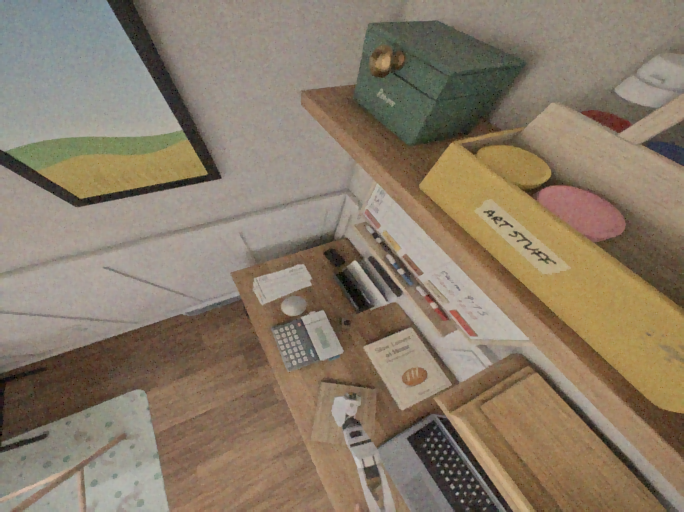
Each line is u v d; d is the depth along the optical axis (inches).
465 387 18.74
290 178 27.56
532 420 17.16
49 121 13.60
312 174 28.41
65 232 22.48
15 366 50.95
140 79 13.37
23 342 42.08
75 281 30.57
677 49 8.18
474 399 18.08
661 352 5.86
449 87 9.43
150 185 20.31
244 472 46.25
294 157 24.62
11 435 46.52
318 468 26.78
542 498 15.24
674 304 5.37
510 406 17.53
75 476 44.16
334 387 30.84
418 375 31.70
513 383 18.76
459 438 27.54
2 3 9.49
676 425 6.36
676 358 5.67
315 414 29.18
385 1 14.88
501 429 16.72
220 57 14.37
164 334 58.39
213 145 19.77
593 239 6.86
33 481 43.41
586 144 7.69
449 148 8.35
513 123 13.33
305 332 33.32
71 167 16.46
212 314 61.84
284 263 40.39
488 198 7.94
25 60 11.11
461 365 30.05
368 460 19.91
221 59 14.49
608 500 15.13
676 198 6.64
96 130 14.92
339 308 36.91
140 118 15.22
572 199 7.63
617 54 9.29
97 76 12.58
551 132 8.31
